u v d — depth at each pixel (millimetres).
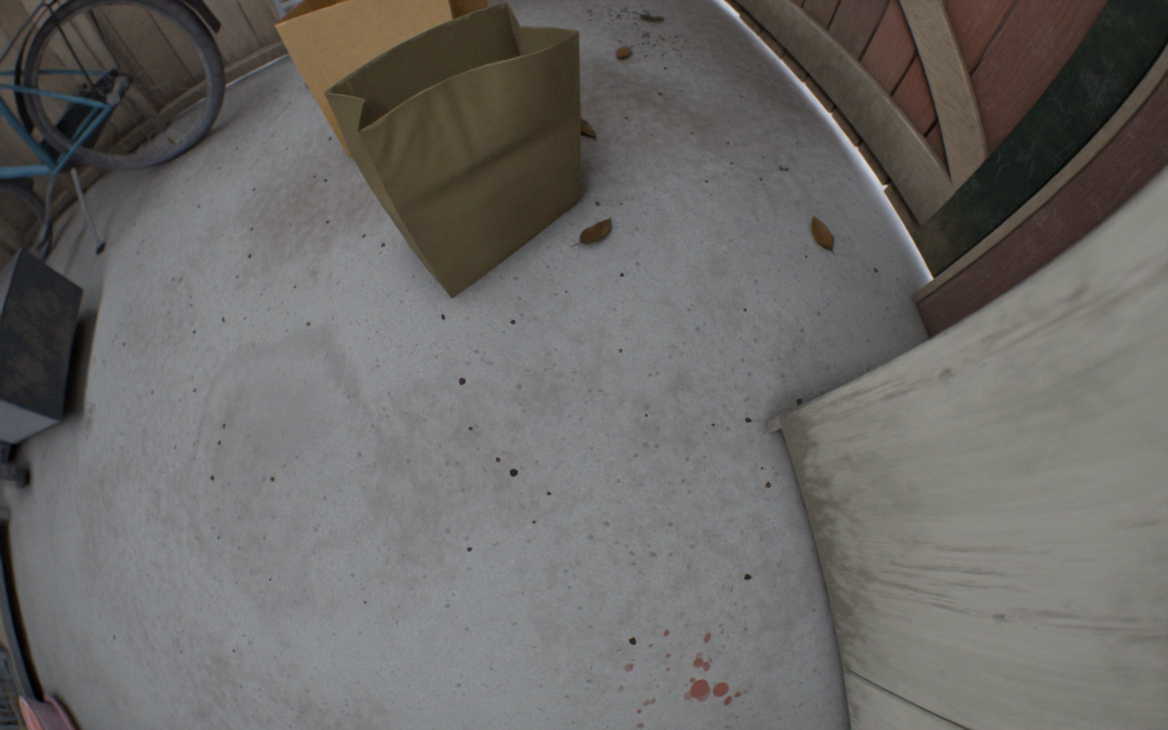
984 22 301
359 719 404
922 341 598
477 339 604
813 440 406
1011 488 162
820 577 479
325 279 645
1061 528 118
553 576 493
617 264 645
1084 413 109
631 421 562
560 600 482
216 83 673
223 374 586
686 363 590
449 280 591
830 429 371
